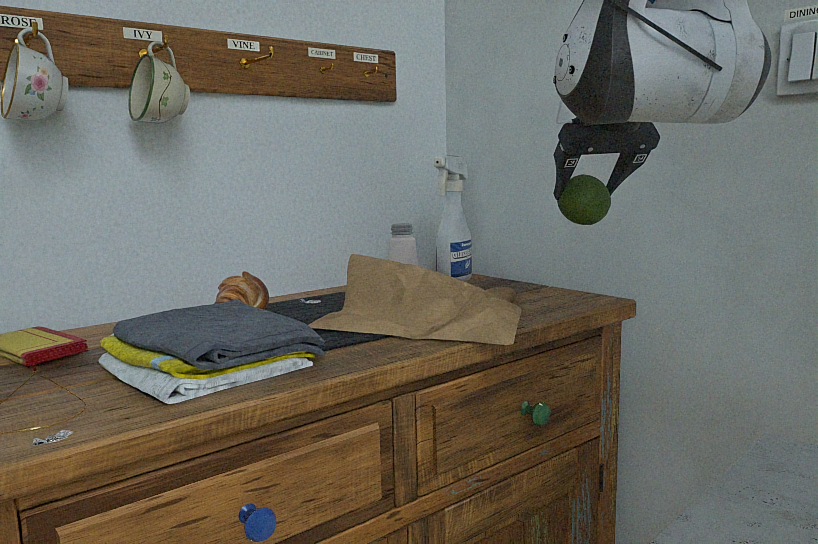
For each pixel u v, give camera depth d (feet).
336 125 3.778
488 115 4.012
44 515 1.697
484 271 4.200
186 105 2.932
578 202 2.706
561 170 2.582
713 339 3.090
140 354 2.115
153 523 1.868
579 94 1.831
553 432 3.062
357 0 3.774
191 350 1.965
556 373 2.999
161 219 3.204
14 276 2.832
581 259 3.612
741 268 2.950
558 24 3.543
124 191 3.080
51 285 2.928
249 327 2.238
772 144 2.788
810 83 2.624
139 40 2.993
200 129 3.277
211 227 3.370
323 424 2.225
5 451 1.664
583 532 3.319
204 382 2.020
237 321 2.309
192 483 1.946
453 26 4.150
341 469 2.274
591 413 3.245
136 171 3.104
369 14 3.837
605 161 3.422
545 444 3.042
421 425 2.517
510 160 3.920
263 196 3.536
